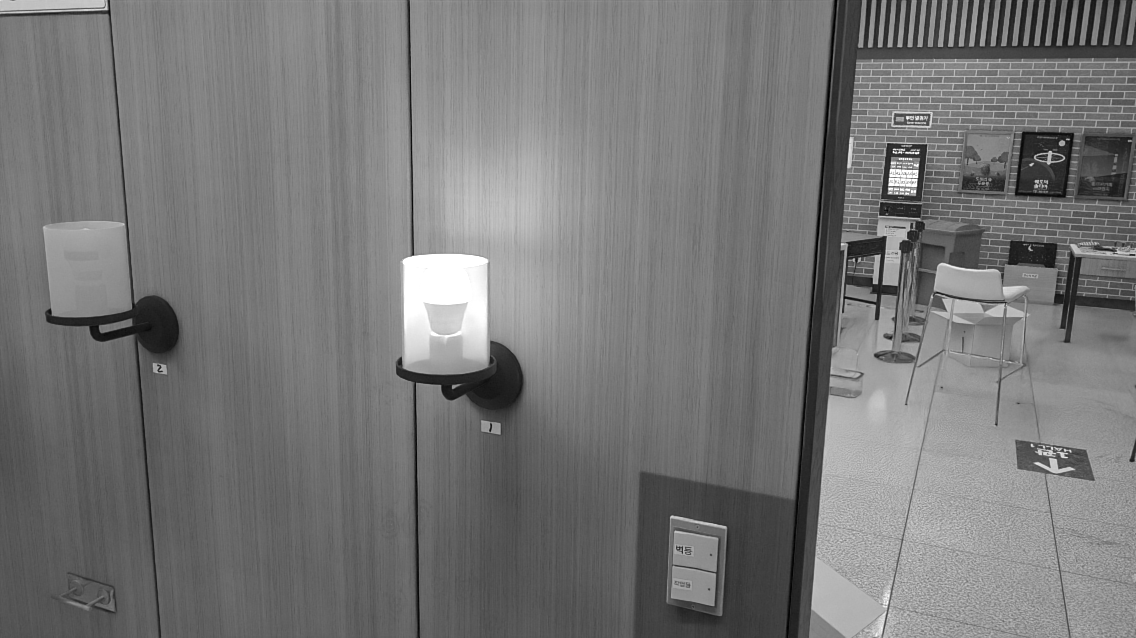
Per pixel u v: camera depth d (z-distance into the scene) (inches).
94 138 58.11
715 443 44.55
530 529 49.91
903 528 162.63
